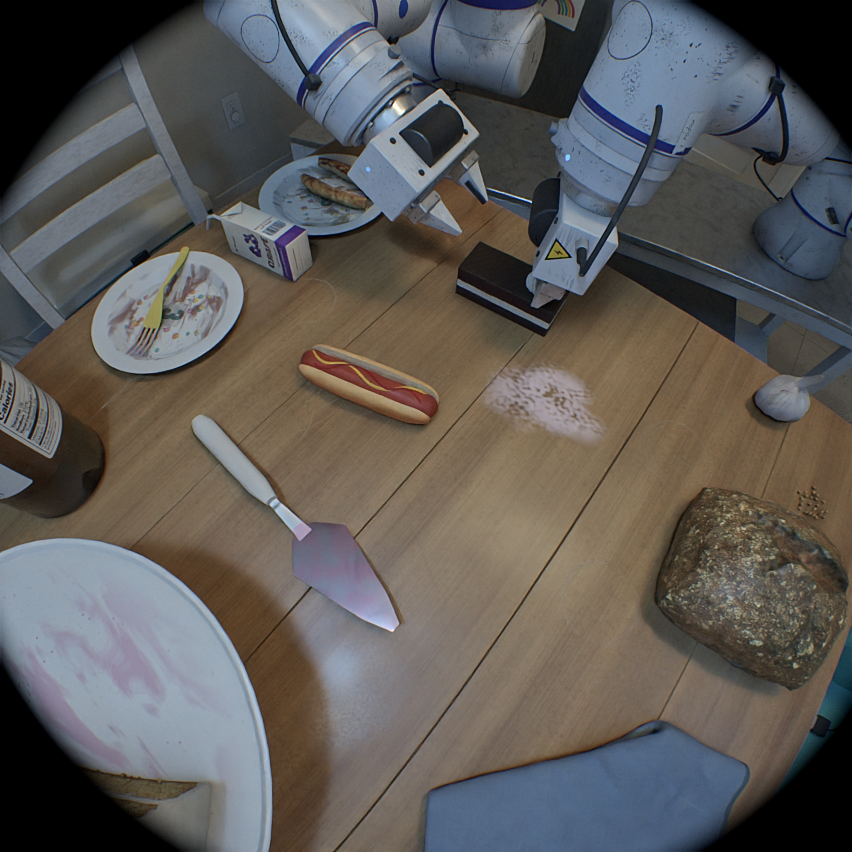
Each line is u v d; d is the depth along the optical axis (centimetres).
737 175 135.3
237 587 35.8
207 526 37.9
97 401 42.6
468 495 40.5
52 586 25.3
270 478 40.2
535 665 34.5
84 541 26.4
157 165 76.6
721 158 135.4
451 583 37.0
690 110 26.4
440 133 36.7
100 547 26.4
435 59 74.3
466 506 40.1
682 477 42.5
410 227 55.7
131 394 43.1
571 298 51.9
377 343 47.4
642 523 40.2
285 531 38.2
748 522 33.1
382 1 36.2
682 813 29.4
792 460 44.0
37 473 31.1
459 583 37.1
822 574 31.2
